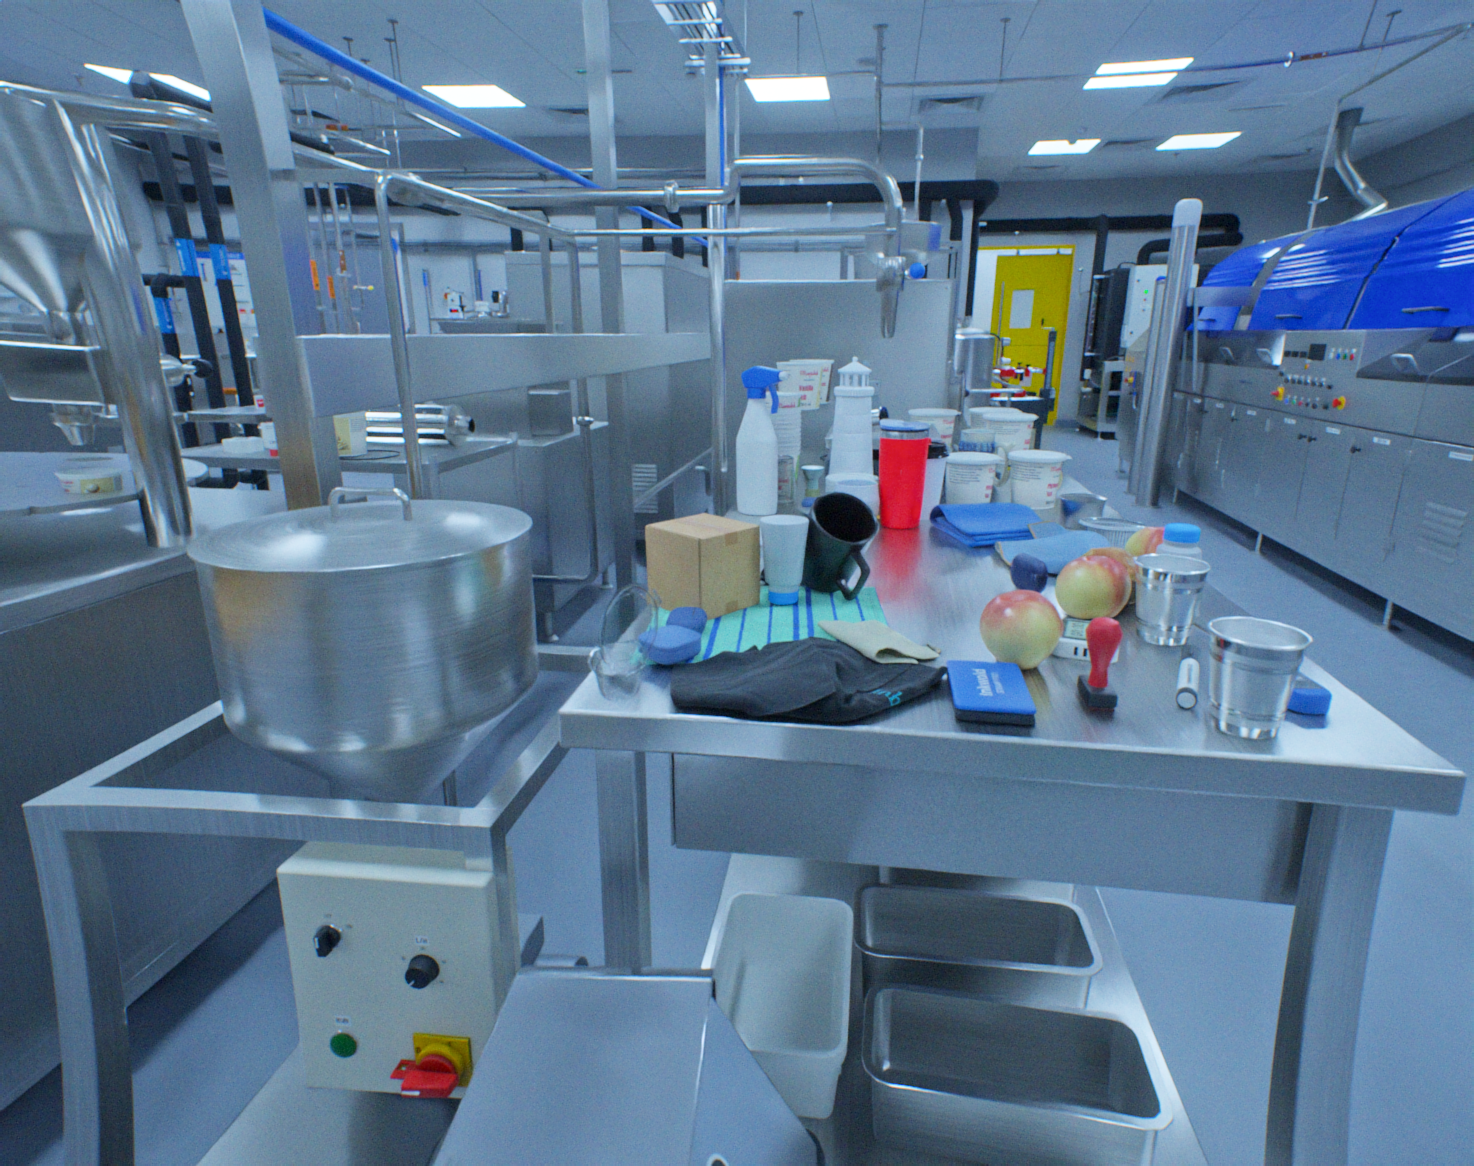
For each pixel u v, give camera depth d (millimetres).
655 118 7093
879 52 4951
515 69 5813
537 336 2082
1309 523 4095
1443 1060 1537
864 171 1839
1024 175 9712
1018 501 1657
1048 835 826
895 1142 1068
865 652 869
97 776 923
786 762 842
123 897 1400
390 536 933
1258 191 9812
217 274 4351
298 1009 887
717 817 869
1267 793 707
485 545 937
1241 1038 1532
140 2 5201
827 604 1067
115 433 4750
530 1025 594
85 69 6696
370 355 1414
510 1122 525
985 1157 1051
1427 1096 1471
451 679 930
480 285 8237
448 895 825
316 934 836
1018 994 1238
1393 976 1698
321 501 1320
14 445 3725
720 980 1233
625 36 5129
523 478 3159
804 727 746
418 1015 870
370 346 1413
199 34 1158
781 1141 652
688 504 4658
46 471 1676
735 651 909
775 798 855
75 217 1338
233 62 1161
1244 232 9936
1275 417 4486
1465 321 3579
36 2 5576
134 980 1439
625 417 2845
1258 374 4708
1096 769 720
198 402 5311
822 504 1082
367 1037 886
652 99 6509
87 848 910
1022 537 1378
